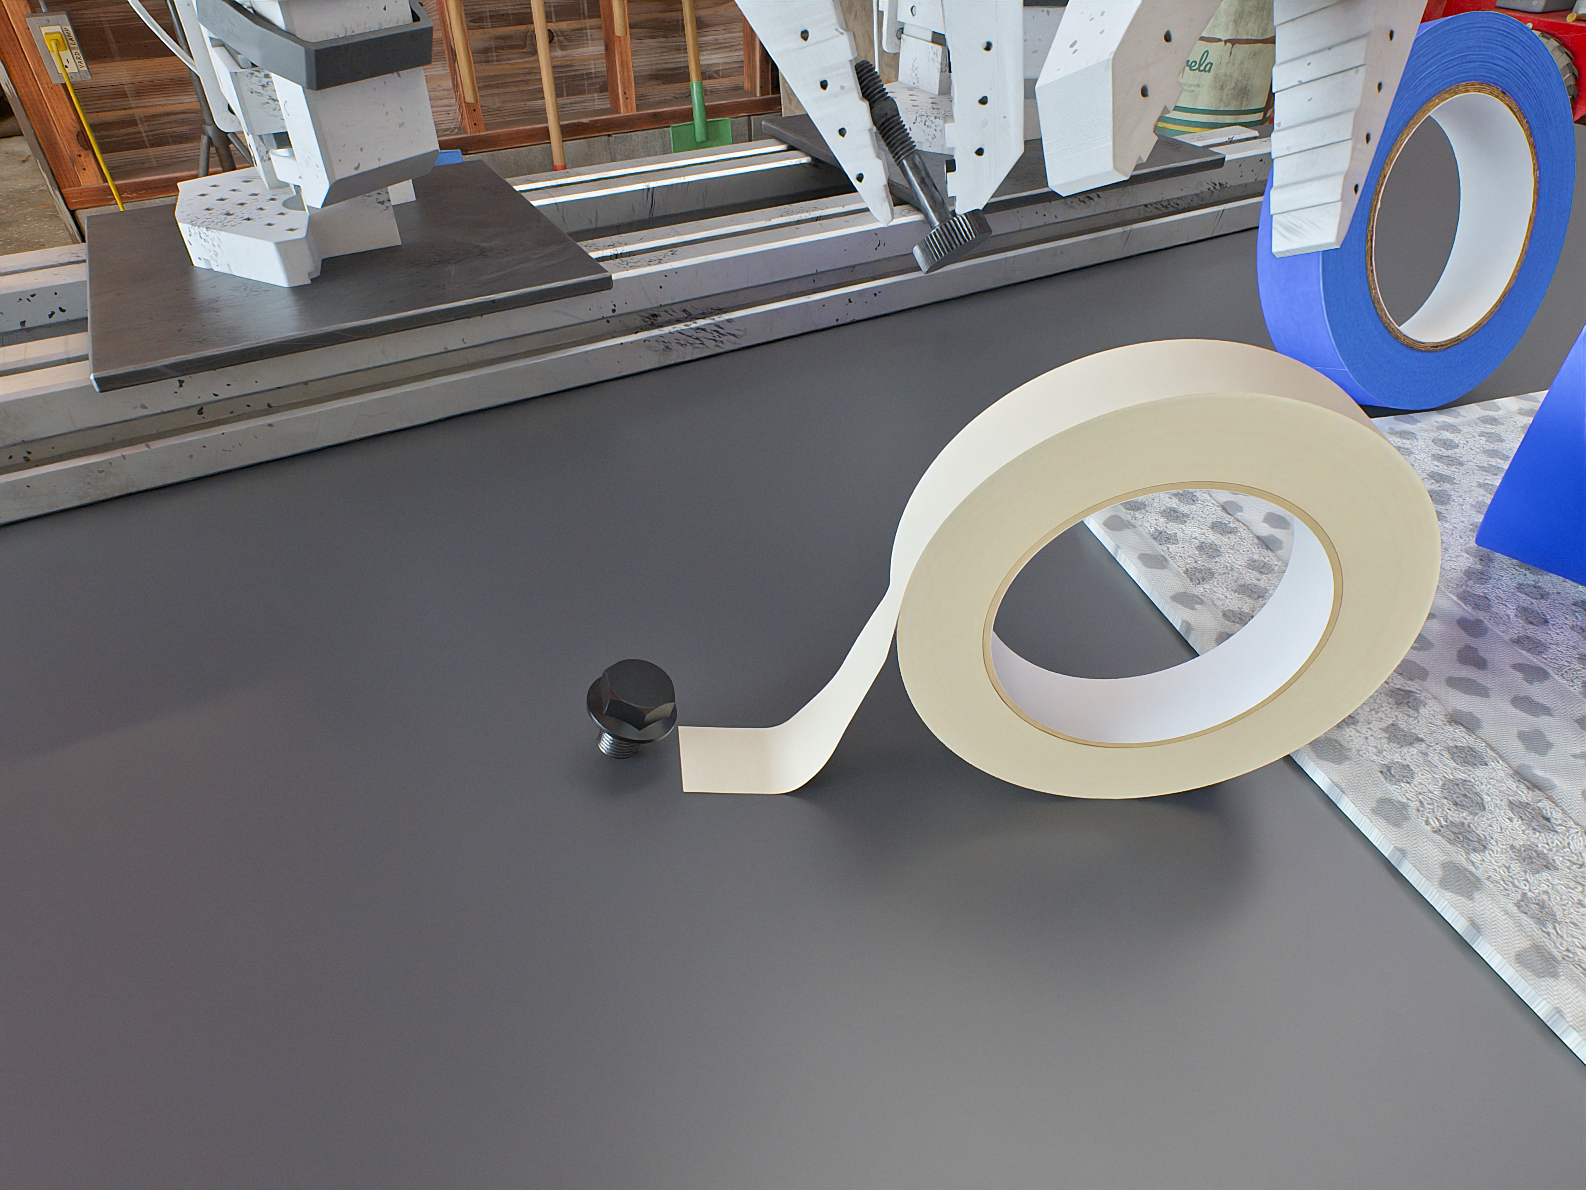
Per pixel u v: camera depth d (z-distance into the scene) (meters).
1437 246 0.494
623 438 0.345
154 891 0.202
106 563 0.288
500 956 0.191
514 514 0.308
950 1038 0.179
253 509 0.310
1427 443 0.336
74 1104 0.169
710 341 0.389
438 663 0.256
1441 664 0.250
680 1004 0.184
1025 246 0.445
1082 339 0.408
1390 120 0.301
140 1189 0.159
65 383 0.290
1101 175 0.171
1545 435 0.225
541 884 0.204
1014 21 0.200
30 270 0.364
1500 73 0.314
